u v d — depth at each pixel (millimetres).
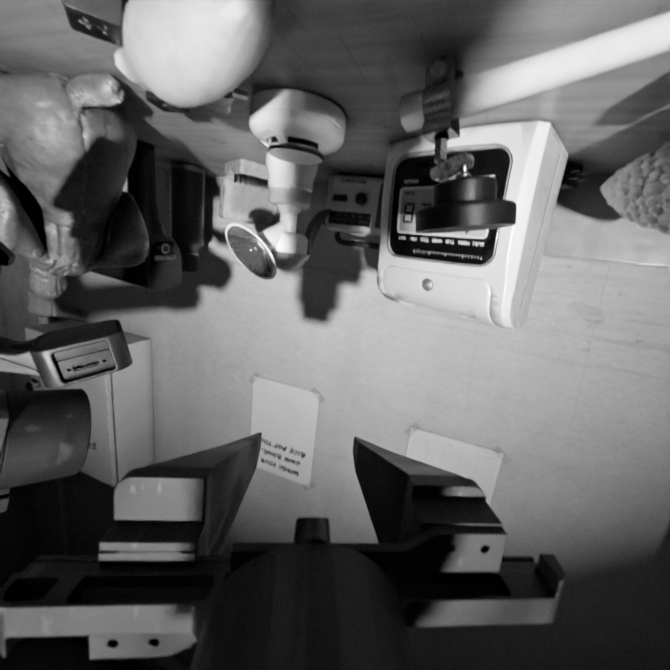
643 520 655
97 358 204
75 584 93
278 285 844
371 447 165
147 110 399
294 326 850
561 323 640
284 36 222
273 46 235
